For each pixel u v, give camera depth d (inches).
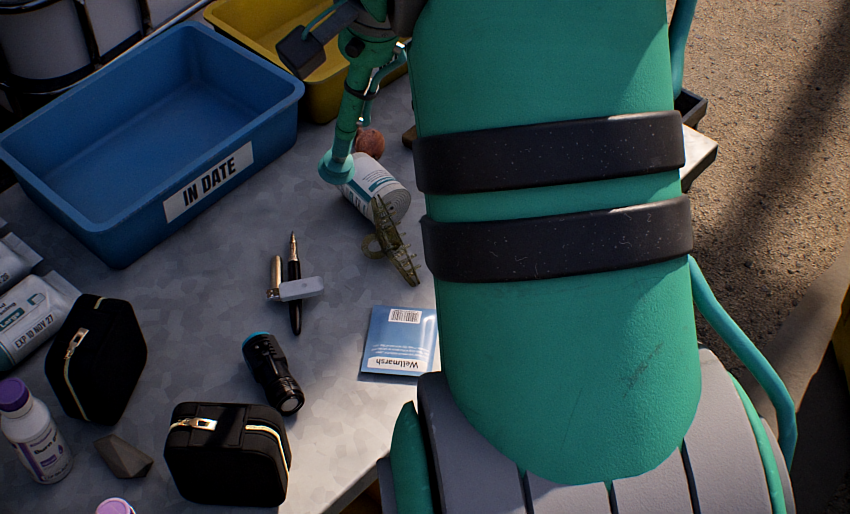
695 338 10.99
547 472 10.35
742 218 86.40
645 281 10.34
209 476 35.41
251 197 47.80
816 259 83.09
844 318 74.12
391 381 40.72
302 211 47.10
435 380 11.65
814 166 90.49
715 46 102.52
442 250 10.77
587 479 10.32
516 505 10.22
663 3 10.55
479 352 10.59
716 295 80.88
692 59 101.11
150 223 44.52
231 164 46.73
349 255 45.22
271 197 47.76
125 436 39.24
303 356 41.64
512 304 10.31
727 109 95.90
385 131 50.59
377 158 49.18
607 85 10.06
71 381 37.21
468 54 10.11
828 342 77.38
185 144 50.24
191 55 52.57
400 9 10.65
